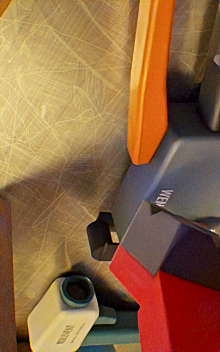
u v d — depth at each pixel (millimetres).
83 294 398
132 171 306
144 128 250
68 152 296
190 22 247
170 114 271
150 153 266
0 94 248
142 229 73
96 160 309
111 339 469
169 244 65
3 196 311
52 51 237
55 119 273
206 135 261
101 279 435
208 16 247
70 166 307
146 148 262
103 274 429
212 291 69
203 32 254
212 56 245
